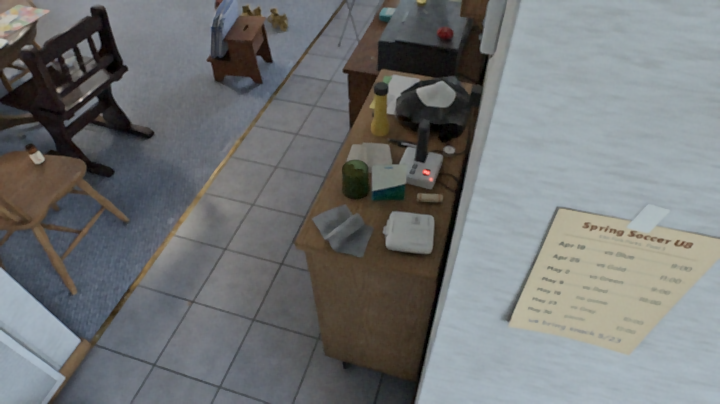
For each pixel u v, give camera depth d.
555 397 0.664
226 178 2.579
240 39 2.951
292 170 2.627
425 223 1.221
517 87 0.319
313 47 3.554
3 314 1.475
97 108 2.653
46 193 1.897
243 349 1.899
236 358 1.873
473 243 0.459
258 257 2.216
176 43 3.600
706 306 0.427
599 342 0.519
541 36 0.288
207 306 2.037
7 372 1.458
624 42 0.276
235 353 1.887
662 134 0.312
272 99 3.086
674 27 0.261
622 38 0.274
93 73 2.337
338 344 1.675
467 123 1.563
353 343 1.628
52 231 2.317
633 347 0.503
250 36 2.977
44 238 1.898
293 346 1.909
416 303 1.290
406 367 1.649
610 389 0.599
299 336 1.940
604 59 0.287
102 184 2.545
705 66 0.271
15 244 2.259
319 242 1.220
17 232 2.311
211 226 2.344
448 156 1.442
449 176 1.389
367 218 1.276
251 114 2.976
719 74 0.272
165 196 2.484
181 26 3.790
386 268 1.174
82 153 2.547
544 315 0.512
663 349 0.498
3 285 1.454
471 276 0.502
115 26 3.798
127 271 2.156
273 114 2.977
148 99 3.091
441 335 0.624
